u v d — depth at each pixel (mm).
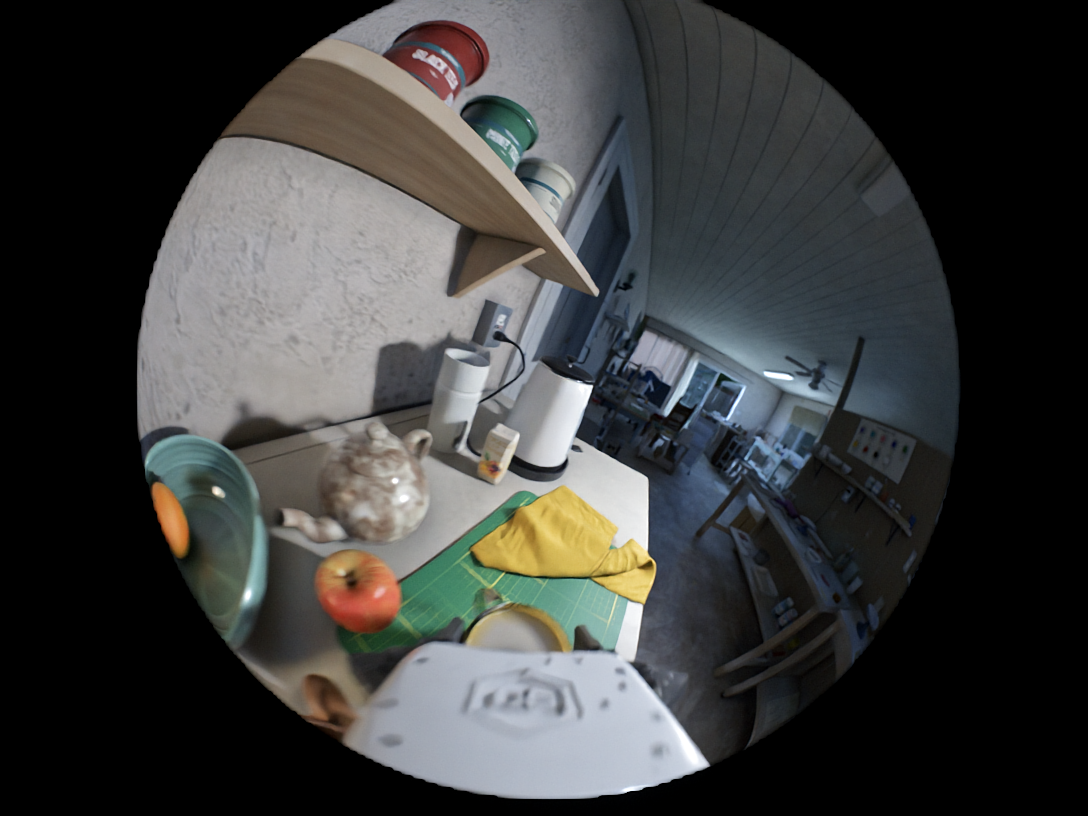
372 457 180
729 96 306
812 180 393
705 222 1370
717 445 4019
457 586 192
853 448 791
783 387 4543
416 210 282
